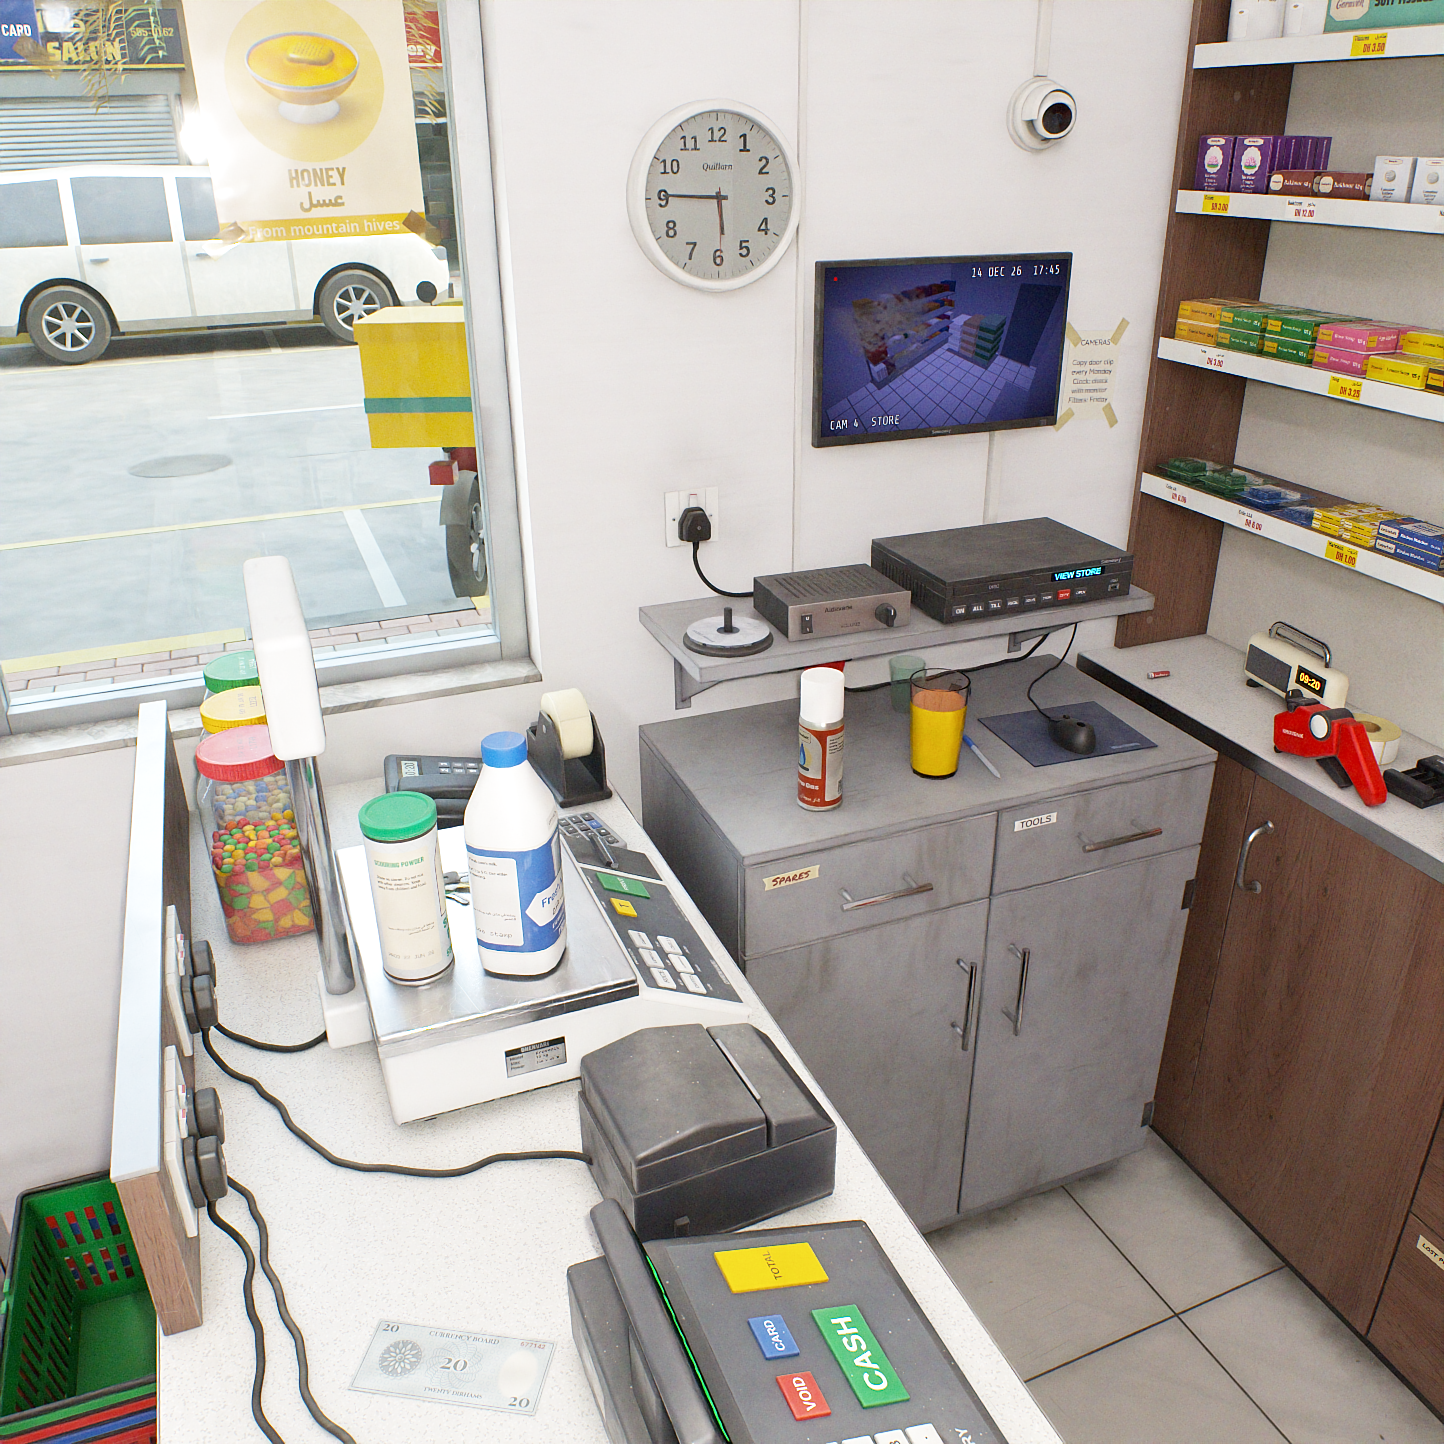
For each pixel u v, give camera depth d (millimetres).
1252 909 1978
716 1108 1026
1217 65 1841
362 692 1861
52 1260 1905
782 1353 886
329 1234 1076
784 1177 1068
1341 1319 2013
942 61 1776
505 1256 1055
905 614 1841
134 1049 1032
